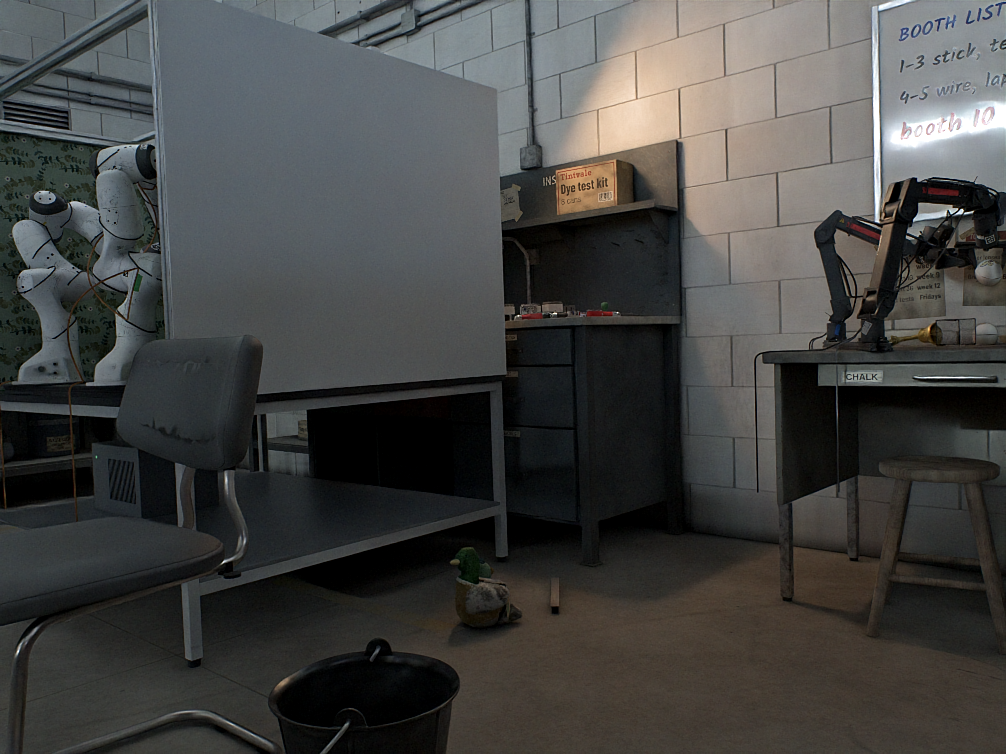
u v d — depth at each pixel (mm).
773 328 3223
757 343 3270
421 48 4433
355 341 2576
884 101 2897
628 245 3611
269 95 2342
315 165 2461
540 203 3922
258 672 2146
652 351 3407
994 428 2704
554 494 3116
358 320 2585
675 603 2581
